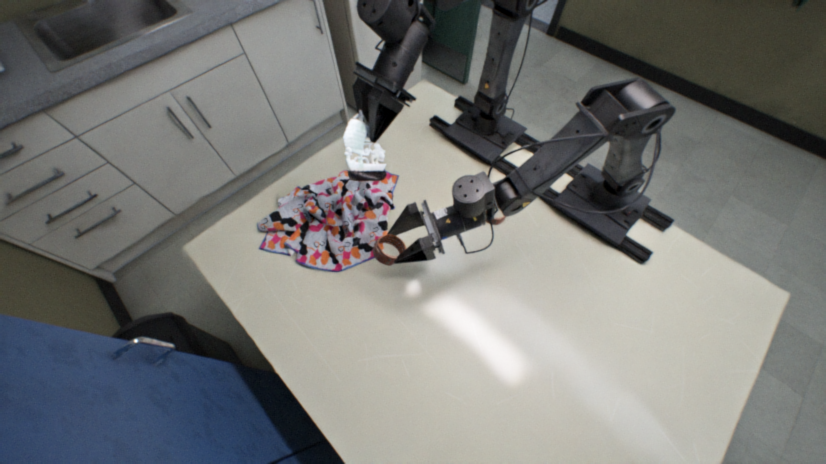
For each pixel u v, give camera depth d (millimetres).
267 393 937
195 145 1533
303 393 666
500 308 745
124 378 484
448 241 834
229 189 1911
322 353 704
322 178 946
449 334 719
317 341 717
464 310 745
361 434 629
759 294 749
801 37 1747
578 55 2551
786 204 1826
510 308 745
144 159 1409
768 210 1809
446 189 917
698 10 1966
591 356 690
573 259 802
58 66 1097
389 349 706
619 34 2336
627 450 607
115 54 1129
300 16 1509
